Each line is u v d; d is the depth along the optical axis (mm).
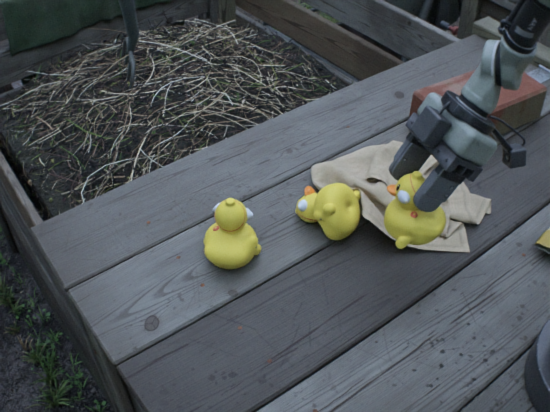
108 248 842
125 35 1850
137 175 1353
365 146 1002
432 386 679
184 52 1755
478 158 667
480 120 653
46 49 1817
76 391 1727
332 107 1086
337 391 678
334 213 806
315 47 1883
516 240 845
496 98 664
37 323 1906
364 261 821
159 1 1963
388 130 1035
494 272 802
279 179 945
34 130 1505
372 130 1035
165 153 1383
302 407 664
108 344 725
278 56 1764
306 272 808
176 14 2044
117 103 1501
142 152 1382
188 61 1653
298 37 1932
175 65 1667
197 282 797
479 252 831
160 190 929
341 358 711
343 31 1746
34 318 1912
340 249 837
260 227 869
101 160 1386
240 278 801
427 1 2099
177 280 799
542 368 635
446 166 662
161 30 1845
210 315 758
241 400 671
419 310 760
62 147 1371
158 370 699
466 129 649
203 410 662
